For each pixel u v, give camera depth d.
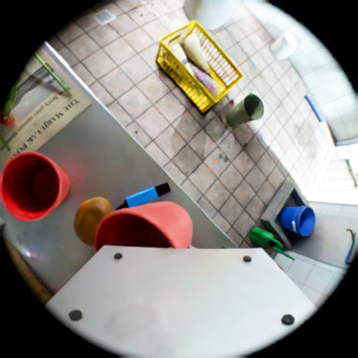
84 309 0.064
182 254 0.118
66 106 0.332
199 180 1.376
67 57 1.069
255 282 0.086
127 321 0.061
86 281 0.083
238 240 1.483
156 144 1.269
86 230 0.280
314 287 1.132
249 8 1.682
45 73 0.316
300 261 1.399
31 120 0.307
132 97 1.222
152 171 0.392
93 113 0.353
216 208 1.419
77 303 0.067
